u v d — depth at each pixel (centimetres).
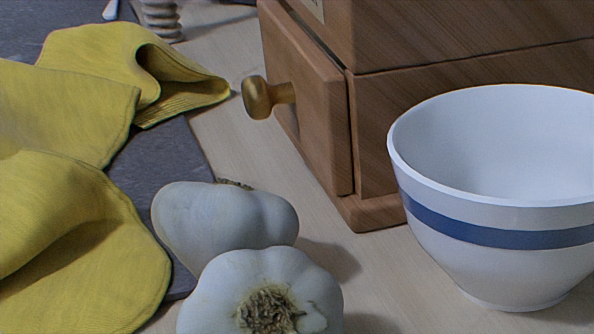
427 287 31.2
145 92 42.8
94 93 40.3
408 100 32.1
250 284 25.0
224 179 29.5
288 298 25.2
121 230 32.9
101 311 29.1
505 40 32.2
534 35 32.6
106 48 44.3
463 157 32.3
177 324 25.1
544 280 27.4
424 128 30.6
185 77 43.1
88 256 31.7
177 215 27.9
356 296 30.8
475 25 31.4
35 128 38.4
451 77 32.2
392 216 34.1
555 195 32.6
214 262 25.5
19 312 29.1
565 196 32.4
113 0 54.6
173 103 42.6
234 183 29.6
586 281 31.5
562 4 32.3
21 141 36.3
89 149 38.0
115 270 30.6
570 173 32.3
